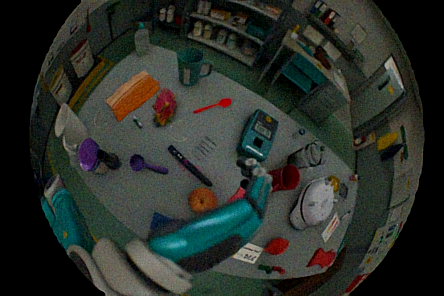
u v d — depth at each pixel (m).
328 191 0.443
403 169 0.517
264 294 0.846
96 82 1.263
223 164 0.480
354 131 2.228
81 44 0.641
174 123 0.483
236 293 0.849
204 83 0.570
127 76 0.493
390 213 0.462
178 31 1.919
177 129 0.479
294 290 0.602
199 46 1.867
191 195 0.369
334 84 1.246
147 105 0.478
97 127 0.391
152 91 0.495
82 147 0.265
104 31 1.135
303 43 1.386
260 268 0.351
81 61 0.843
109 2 0.626
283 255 0.402
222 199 0.439
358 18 0.530
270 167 0.518
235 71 1.836
